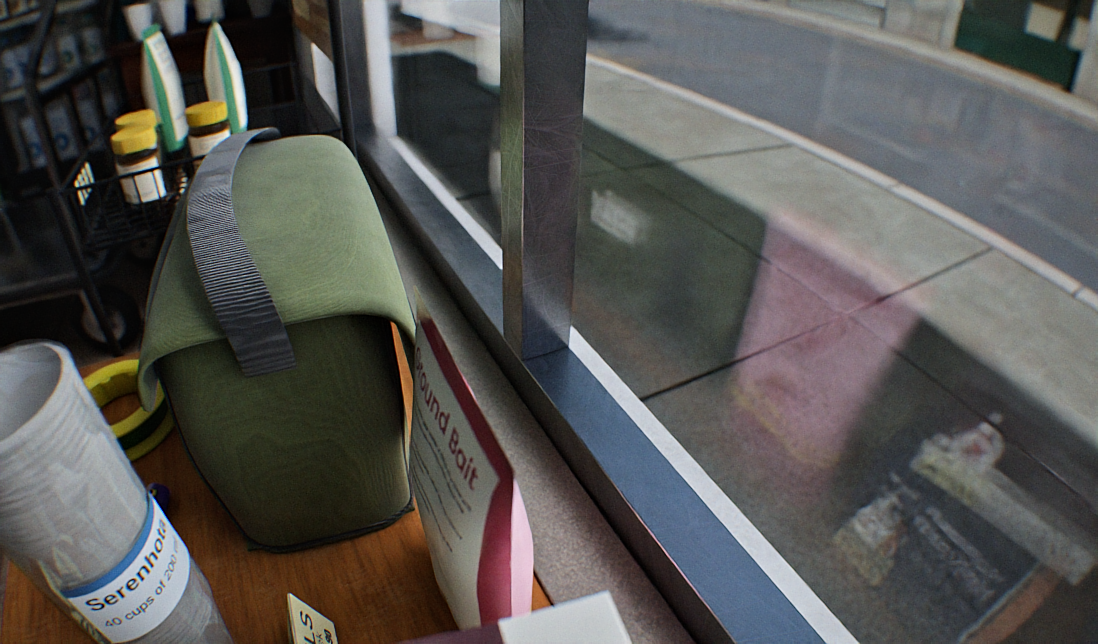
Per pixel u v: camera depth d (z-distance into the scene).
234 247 0.302
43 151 0.990
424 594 0.376
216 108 0.639
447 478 0.260
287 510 0.372
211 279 0.283
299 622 0.309
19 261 1.172
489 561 0.248
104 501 0.197
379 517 0.412
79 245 1.130
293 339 0.309
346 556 0.398
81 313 1.241
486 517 0.233
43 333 1.400
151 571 0.222
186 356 0.290
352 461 0.371
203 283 0.281
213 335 0.276
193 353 0.290
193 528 0.405
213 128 0.666
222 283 0.282
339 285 0.312
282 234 0.348
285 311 0.293
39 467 0.165
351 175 0.449
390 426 0.377
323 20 0.591
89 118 1.876
